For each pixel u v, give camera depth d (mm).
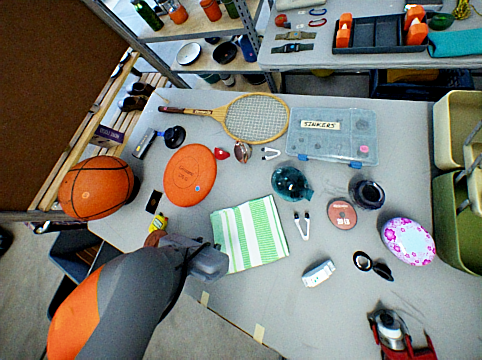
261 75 1529
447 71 1222
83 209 642
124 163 778
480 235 444
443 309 418
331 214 543
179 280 393
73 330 269
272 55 919
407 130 589
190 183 739
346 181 586
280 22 966
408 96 1233
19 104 688
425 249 411
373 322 432
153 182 837
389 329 397
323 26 888
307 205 594
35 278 1722
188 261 416
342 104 695
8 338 1555
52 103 769
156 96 1092
